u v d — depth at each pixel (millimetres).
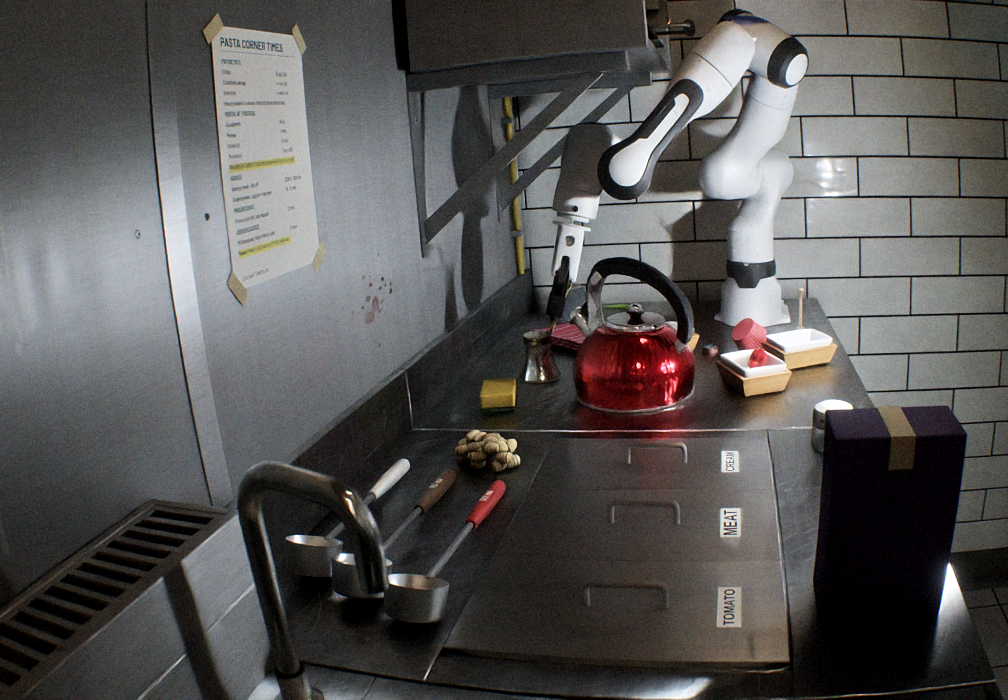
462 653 698
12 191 523
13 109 516
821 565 677
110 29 625
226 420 827
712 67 1380
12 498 514
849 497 635
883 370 1963
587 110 2013
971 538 1990
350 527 500
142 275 693
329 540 881
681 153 1978
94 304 626
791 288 1983
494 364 1641
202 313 790
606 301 2123
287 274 964
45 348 564
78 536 587
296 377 981
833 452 634
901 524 627
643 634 688
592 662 663
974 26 1673
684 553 823
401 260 1324
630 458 1092
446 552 841
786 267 1974
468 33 1253
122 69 648
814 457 1032
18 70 516
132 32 657
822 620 668
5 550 499
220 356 820
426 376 1376
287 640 603
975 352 1877
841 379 1328
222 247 826
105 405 637
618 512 937
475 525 918
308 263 1013
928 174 1810
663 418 1248
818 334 1456
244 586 653
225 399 827
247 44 857
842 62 1806
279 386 940
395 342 1293
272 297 929
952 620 620
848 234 1909
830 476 648
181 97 743
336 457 1042
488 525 952
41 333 559
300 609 785
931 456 606
